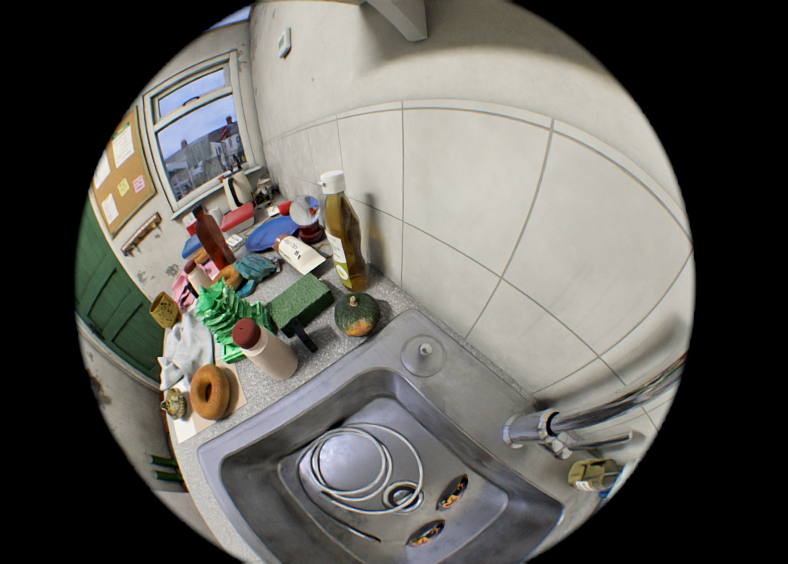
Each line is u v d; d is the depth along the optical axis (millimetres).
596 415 55
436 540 113
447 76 92
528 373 192
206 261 478
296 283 329
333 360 265
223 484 95
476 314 232
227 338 234
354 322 260
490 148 112
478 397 211
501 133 96
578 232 88
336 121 226
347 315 262
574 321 117
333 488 221
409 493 213
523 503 112
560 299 125
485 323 226
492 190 135
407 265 303
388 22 60
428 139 150
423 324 299
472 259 195
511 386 215
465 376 235
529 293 153
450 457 263
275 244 408
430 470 248
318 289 317
